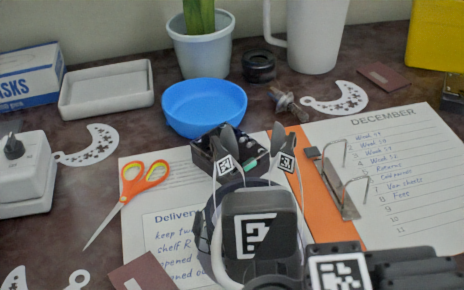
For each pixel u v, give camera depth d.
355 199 0.648
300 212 0.637
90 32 0.980
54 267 0.590
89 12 0.950
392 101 0.828
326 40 0.860
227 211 0.311
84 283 0.569
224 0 0.991
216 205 0.579
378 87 0.861
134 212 0.656
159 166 0.728
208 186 0.687
